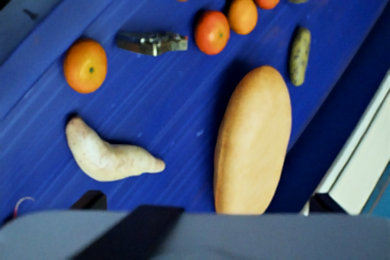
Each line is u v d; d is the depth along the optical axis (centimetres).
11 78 29.7
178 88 55.6
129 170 49.6
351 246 5.9
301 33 66.7
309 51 73.8
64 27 31.4
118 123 51.0
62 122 45.6
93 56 40.9
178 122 57.7
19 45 29.5
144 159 51.4
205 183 66.1
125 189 55.3
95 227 6.9
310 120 82.1
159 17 49.7
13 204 44.4
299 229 6.8
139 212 7.4
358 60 86.4
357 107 78.5
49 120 44.4
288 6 65.5
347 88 83.1
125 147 49.8
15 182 43.7
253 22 55.1
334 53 80.4
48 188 47.1
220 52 58.6
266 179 63.1
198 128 60.8
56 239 6.4
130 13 46.8
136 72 50.2
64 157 47.3
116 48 47.2
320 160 75.5
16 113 41.3
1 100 29.7
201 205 67.3
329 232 6.6
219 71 59.8
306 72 75.4
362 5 83.0
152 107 53.7
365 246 5.9
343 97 82.1
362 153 79.2
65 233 6.6
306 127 82.5
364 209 90.2
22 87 30.6
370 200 90.7
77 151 44.2
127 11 46.5
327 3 73.1
